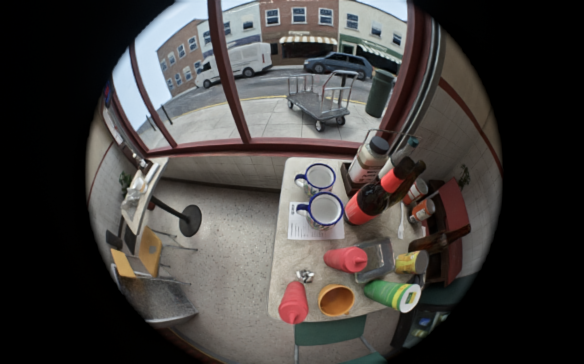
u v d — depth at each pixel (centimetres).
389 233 32.7
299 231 35.9
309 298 23.7
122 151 78.5
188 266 75.2
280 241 34.3
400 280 21.7
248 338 37.2
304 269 29.2
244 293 69.1
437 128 40.3
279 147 81.8
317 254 31.6
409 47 18.6
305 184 37.8
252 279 77.7
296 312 11.7
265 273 81.6
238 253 90.8
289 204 41.3
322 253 31.7
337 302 20.9
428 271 48.5
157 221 97.9
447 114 29.6
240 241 97.4
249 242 97.3
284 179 47.2
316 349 29.8
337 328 26.2
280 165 88.1
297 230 36.1
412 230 31.4
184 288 58.2
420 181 32.0
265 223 107.9
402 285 12.7
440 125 37.7
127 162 104.0
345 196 42.2
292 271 28.9
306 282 26.8
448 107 26.0
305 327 28.7
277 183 109.6
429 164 66.5
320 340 21.9
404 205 37.9
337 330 25.3
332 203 36.0
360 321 26.5
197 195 124.4
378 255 29.0
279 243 33.9
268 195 124.6
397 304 9.2
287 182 46.4
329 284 23.4
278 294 24.6
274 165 88.6
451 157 51.9
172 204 115.2
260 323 51.3
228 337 32.7
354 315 18.1
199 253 86.0
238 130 71.8
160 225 95.6
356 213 29.1
